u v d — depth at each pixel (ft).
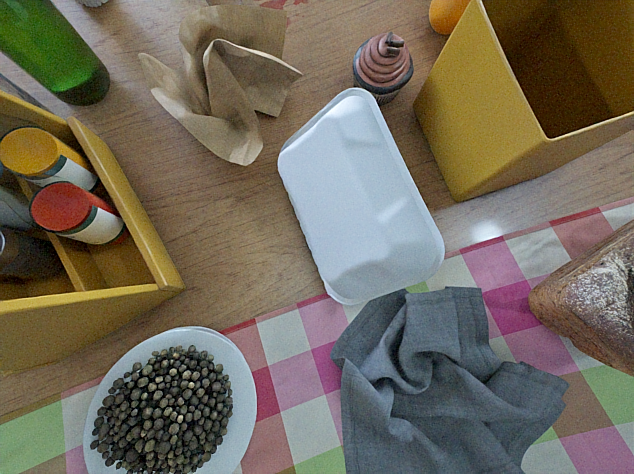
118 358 1.186
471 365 1.140
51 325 0.841
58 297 0.763
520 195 1.297
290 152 1.061
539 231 1.266
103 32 1.445
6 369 0.961
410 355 1.122
